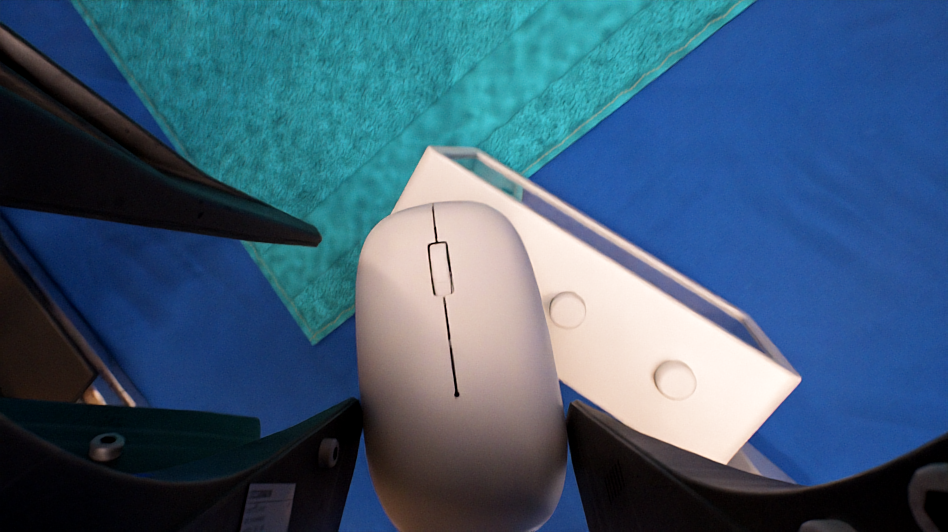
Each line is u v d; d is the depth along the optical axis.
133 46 0.345
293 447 0.092
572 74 0.275
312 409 0.344
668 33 0.261
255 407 0.355
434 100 0.296
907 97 0.242
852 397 0.260
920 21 0.237
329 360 0.336
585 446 0.123
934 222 0.244
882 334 0.254
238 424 0.127
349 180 0.315
